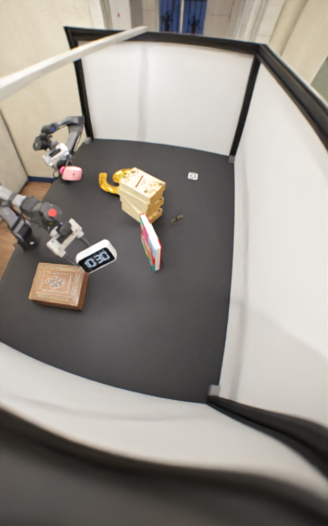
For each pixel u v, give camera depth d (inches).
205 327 34.30
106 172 49.98
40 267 35.07
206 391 29.62
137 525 2.31
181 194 47.10
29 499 2.40
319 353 10.71
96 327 33.73
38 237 40.94
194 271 38.78
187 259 39.83
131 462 3.41
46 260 38.84
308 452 7.06
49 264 35.51
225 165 52.69
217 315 35.25
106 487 2.48
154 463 3.56
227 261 39.89
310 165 15.25
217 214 44.89
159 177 49.43
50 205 25.13
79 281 34.28
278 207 22.53
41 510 2.36
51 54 39.03
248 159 38.73
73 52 14.67
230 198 47.21
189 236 42.11
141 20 105.76
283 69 16.88
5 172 71.21
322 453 6.80
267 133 27.54
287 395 12.46
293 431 8.32
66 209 44.52
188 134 51.91
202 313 35.36
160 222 43.41
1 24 37.19
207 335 33.71
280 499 3.07
